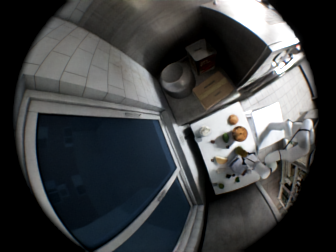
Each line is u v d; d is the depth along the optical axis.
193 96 0.834
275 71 0.343
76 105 0.207
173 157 0.682
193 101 0.833
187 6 0.263
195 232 0.262
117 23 0.282
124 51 0.526
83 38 0.189
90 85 0.218
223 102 0.686
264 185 0.674
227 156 0.639
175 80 0.672
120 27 0.320
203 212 0.472
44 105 0.086
